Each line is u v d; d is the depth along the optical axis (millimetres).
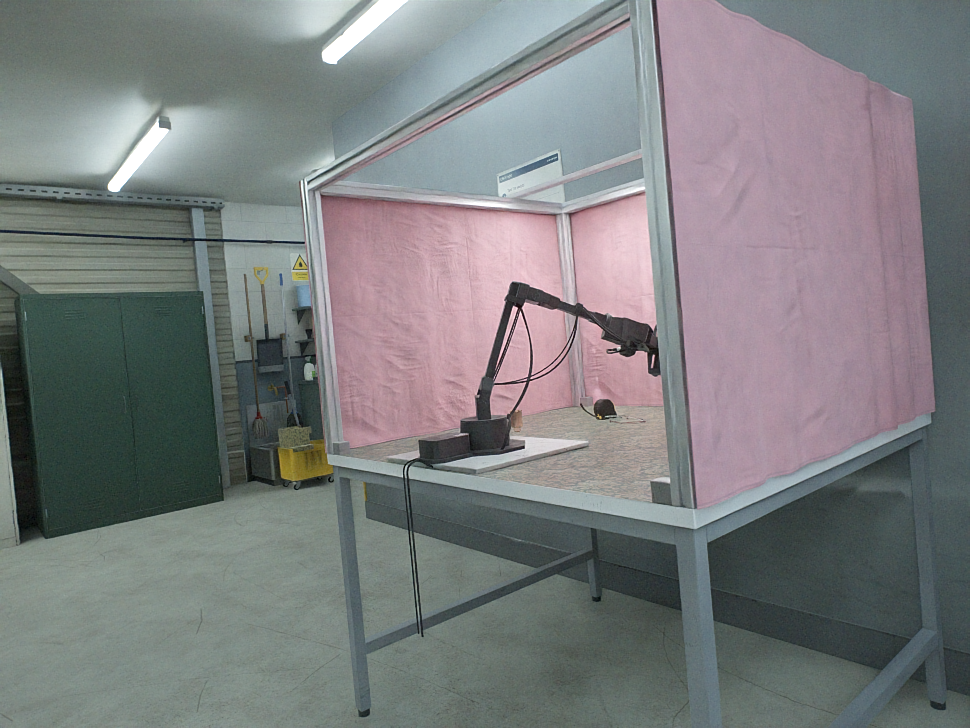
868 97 1525
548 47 1178
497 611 2664
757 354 1159
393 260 2176
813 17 1977
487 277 2429
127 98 3672
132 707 2158
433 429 2235
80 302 4813
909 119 1703
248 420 6173
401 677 2195
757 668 2047
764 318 1172
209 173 5212
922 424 1703
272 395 6353
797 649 2141
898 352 1590
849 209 1428
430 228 2277
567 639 2361
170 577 3499
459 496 1498
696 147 1045
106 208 5537
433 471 1552
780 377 1186
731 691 1932
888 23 1827
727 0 2179
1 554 4311
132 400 5004
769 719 1781
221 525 4558
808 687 1917
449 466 1521
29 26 2847
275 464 5831
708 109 1076
